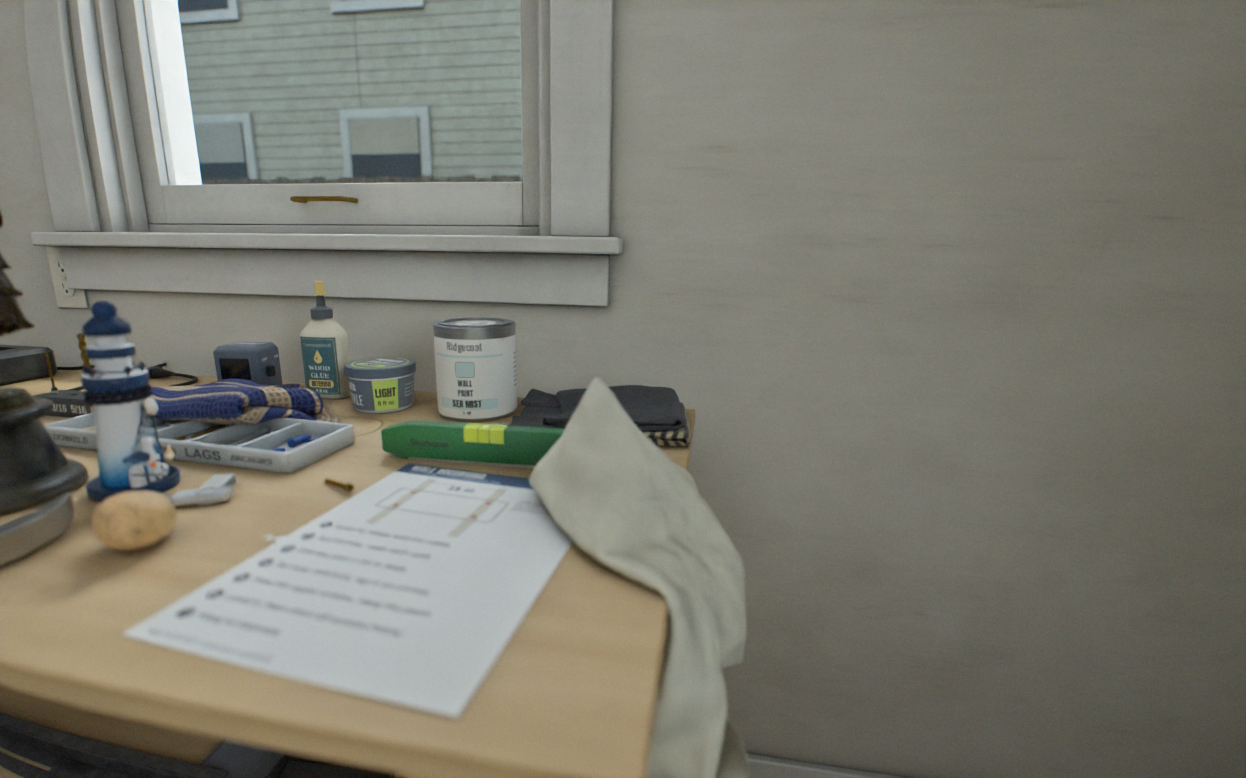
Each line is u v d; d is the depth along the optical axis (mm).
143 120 970
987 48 686
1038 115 693
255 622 322
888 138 728
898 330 783
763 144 756
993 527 825
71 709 830
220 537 416
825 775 958
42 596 339
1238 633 799
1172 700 840
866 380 806
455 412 715
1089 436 772
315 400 679
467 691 275
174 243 896
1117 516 791
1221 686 821
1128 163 688
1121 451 769
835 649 916
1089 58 670
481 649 305
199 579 362
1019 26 675
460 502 485
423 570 380
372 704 266
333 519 448
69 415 691
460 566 386
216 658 292
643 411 711
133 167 980
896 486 835
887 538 856
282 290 917
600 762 239
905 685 910
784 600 910
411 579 369
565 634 320
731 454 867
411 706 265
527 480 536
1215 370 725
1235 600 789
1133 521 788
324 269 895
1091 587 821
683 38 741
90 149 933
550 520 457
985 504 819
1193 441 750
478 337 692
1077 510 798
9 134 953
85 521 434
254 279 921
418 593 354
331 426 629
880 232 757
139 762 723
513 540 424
